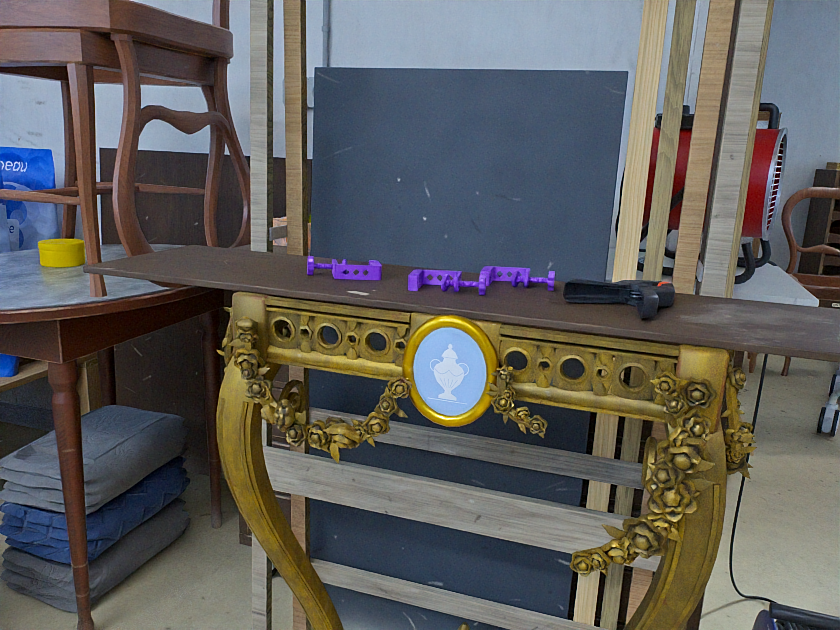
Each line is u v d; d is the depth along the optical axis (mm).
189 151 1949
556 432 1222
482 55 1643
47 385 2314
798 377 3330
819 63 4646
